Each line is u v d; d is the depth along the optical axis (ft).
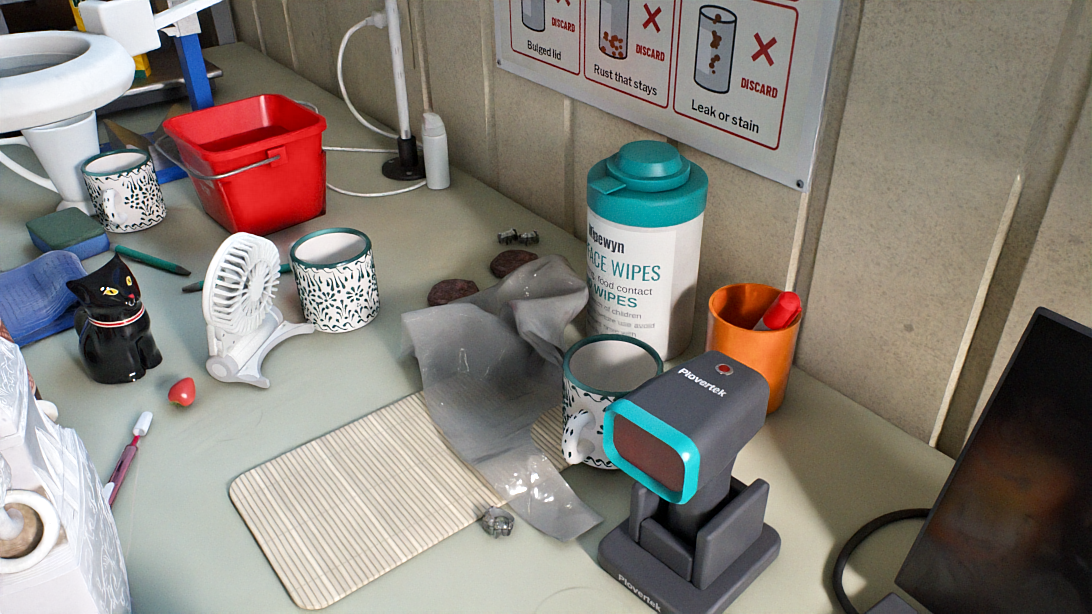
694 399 1.710
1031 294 2.078
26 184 4.032
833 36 2.241
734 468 2.340
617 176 2.480
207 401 2.629
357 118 4.311
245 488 2.291
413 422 2.507
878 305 2.461
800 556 2.079
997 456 1.705
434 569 2.067
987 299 2.227
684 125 2.804
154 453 2.434
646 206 2.416
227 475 2.353
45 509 1.461
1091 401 1.565
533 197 3.772
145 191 3.554
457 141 4.155
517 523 2.186
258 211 3.439
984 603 1.741
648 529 1.982
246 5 5.923
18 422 1.429
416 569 2.068
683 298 2.651
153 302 3.122
